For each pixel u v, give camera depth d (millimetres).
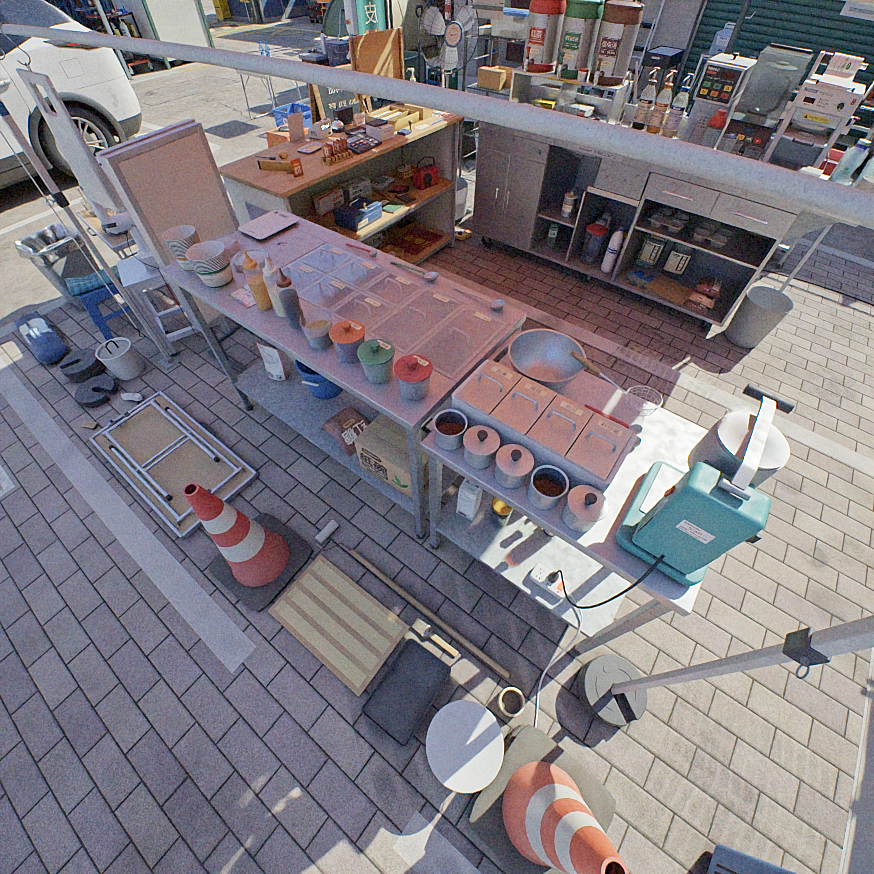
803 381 2380
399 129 2354
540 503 974
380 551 1756
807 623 1569
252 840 1194
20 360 2479
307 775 1295
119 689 1431
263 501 1897
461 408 1095
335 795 1265
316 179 1940
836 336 2639
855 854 1148
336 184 2636
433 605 1623
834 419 2204
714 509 687
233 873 1146
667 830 1207
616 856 656
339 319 1342
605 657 1426
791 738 1342
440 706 1417
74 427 2156
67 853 1155
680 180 2120
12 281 3023
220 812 1233
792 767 1293
